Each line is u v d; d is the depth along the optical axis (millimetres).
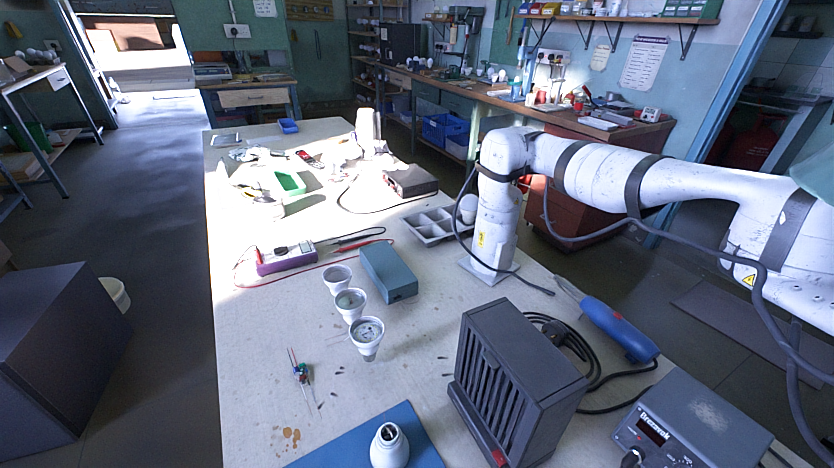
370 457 452
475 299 724
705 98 1759
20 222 2291
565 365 380
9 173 2325
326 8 4453
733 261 325
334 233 925
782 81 2980
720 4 1591
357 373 567
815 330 1673
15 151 2895
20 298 1140
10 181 2348
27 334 1022
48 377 1070
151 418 1226
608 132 1629
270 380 552
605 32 2109
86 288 1293
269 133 1658
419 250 869
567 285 711
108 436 1171
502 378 433
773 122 3101
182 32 2600
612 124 1693
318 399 528
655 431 435
